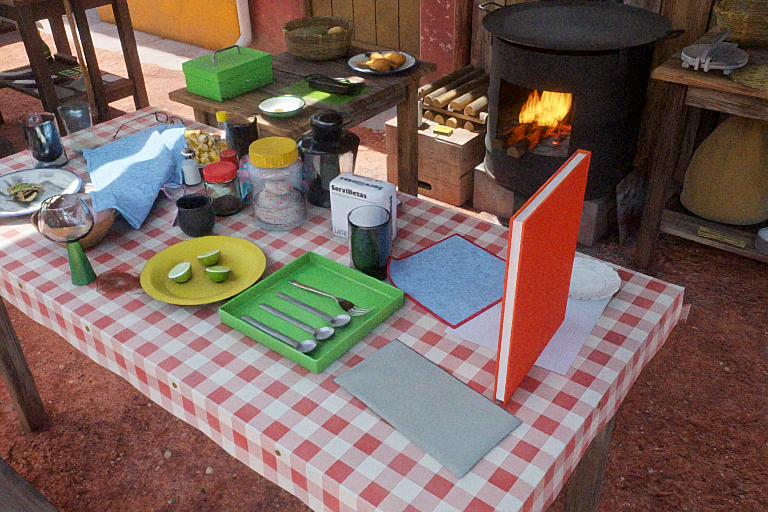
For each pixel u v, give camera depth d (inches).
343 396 42.48
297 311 49.27
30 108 164.12
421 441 39.19
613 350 45.39
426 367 44.25
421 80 159.25
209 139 70.28
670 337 91.37
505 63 101.76
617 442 77.12
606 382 43.01
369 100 84.98
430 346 46.09
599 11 109.37
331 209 56.58
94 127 78.11
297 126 77.36
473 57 136.49
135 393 85.15
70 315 50.34
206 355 45.92
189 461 76.24
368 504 36.11
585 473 59.31
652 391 83.44
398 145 99.17
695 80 86.55
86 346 50.91
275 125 77.73
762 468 74.06
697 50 89.93
